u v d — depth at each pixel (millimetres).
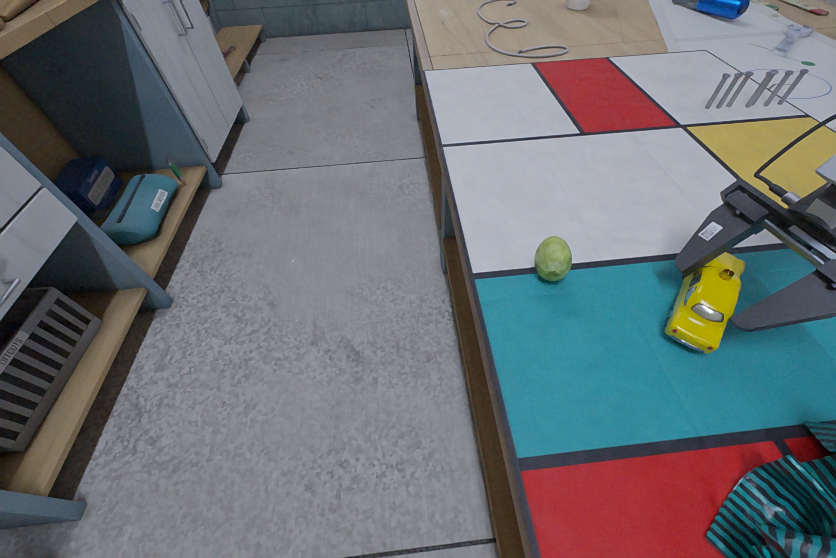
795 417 311
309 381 1179
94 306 1226
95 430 1100
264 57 2964
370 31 3287
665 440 302
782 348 352
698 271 363
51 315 1126
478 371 960
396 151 2025
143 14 1366
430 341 1260
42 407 982
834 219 282
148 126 1574
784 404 318
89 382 1051
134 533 932
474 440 1050
